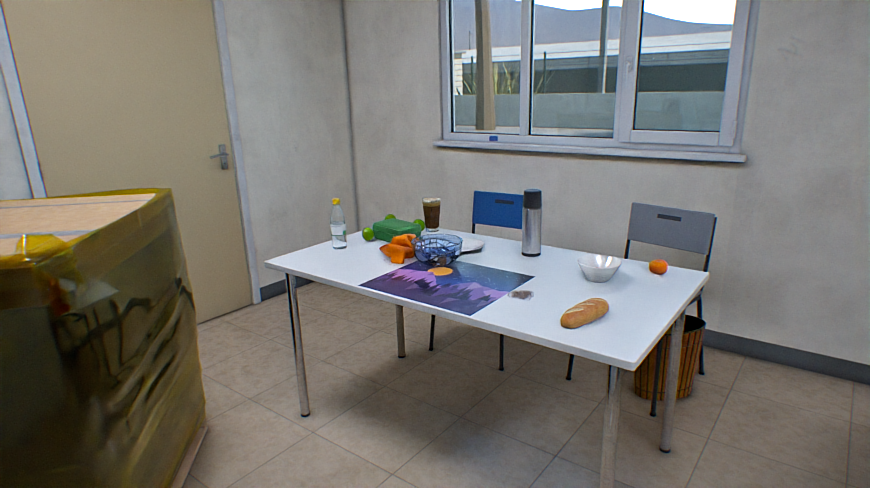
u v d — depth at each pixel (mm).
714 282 2861
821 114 2415
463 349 3014
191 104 3176
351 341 3148
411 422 2379
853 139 2369
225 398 2607
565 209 3273
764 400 2461
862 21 2257
